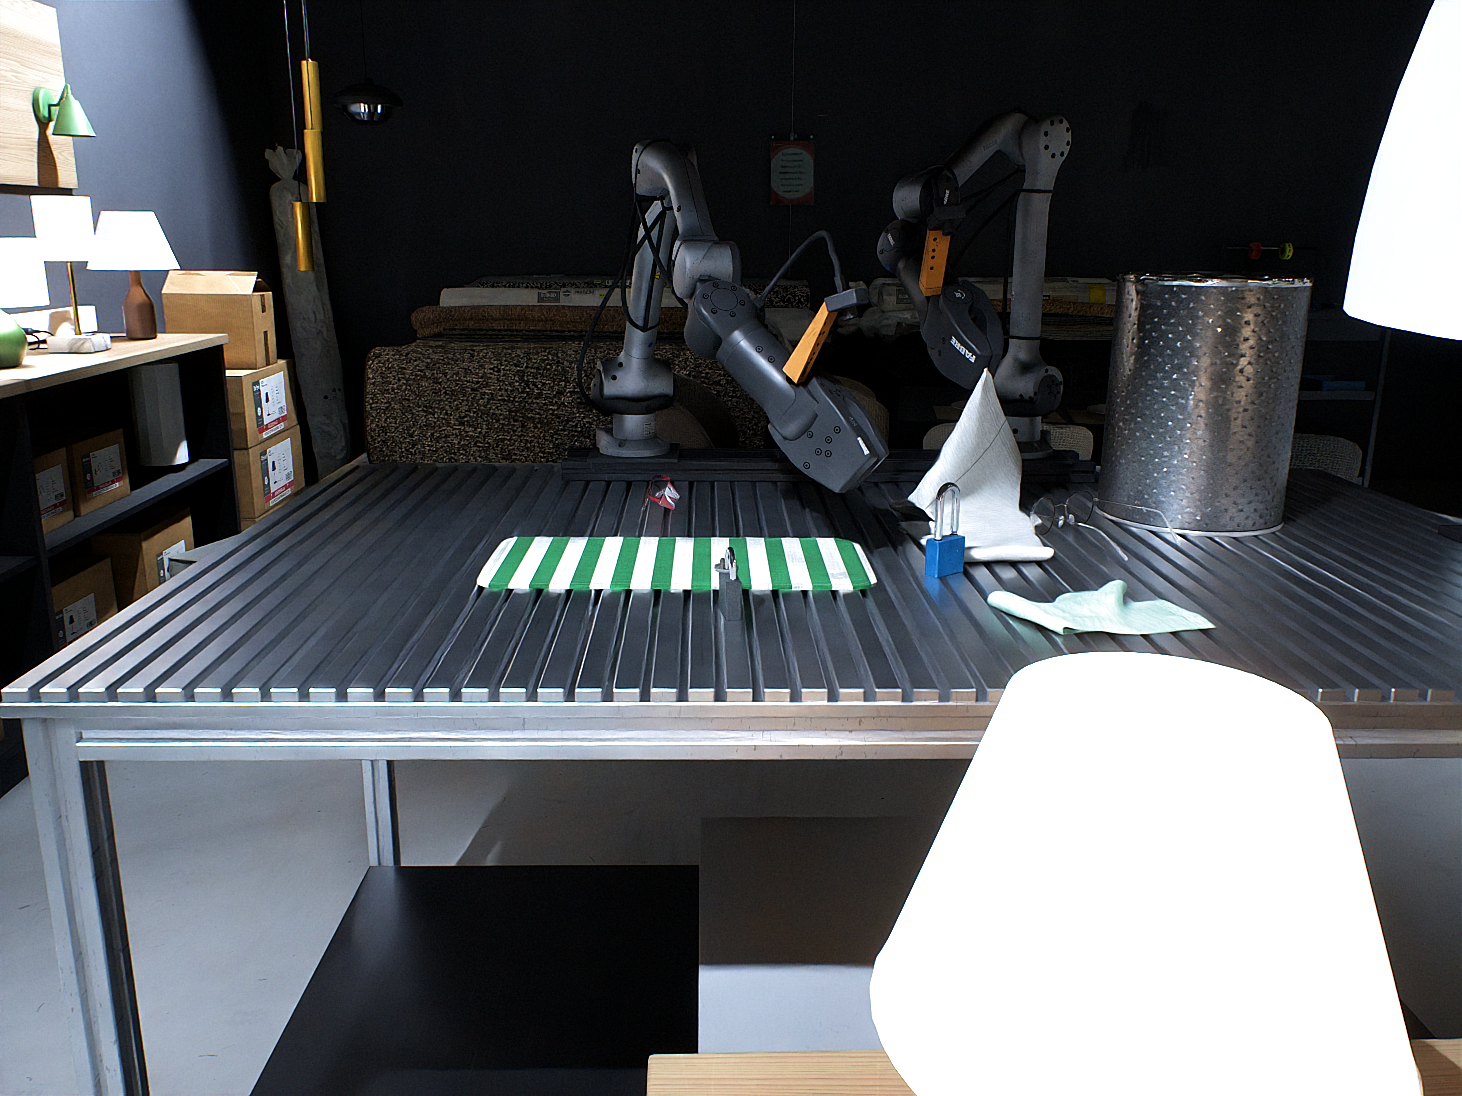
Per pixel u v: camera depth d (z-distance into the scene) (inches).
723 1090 30.77
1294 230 238.89
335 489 66.40
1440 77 5.79
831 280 237.66
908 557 53.59
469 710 37.95
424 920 72.16
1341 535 58.28
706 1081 31.09
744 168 231.50
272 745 38.52
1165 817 19.39
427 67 224.49
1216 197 236.61
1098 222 236.90
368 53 223.44
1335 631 44.28
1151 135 233.06
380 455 181.44
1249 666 40.79
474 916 72.63
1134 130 232.69
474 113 226.91
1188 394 56.56
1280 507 59.06
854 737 39.33
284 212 222.83
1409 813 106.38
